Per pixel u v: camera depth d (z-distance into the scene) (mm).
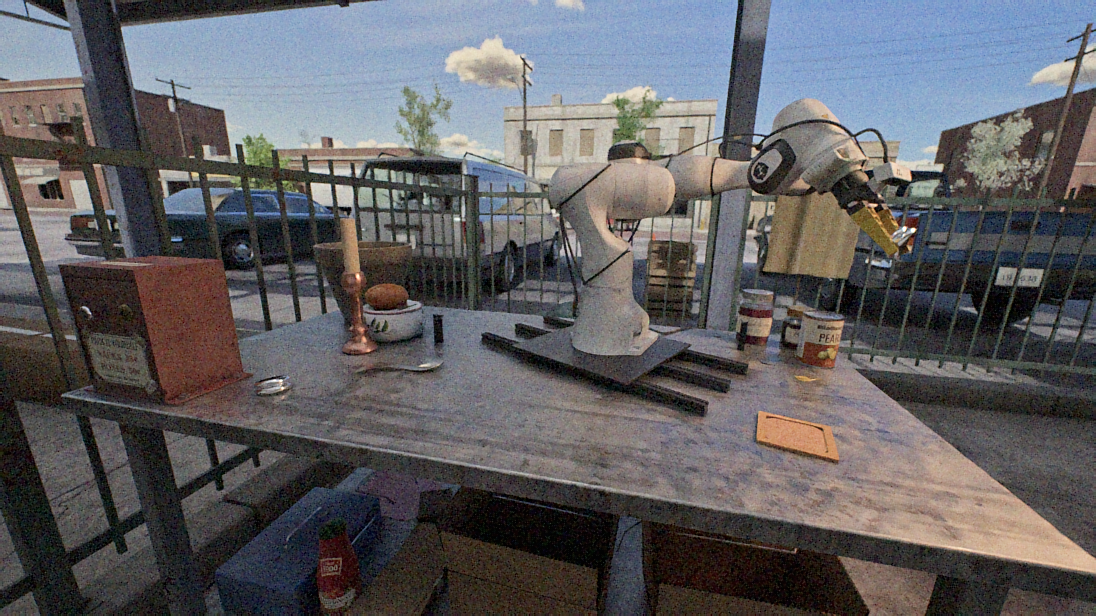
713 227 2564
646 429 605
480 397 695
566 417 635
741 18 2444
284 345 928
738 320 1022
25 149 830
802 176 709
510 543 1011
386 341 960
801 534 431
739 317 1017
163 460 757
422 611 840
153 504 749
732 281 2568
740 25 2453
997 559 391
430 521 1120
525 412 647
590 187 769
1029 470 1819
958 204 2262
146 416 633
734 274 2555
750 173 831
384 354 886
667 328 1137
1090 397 2288
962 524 431
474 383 750
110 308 622
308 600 841
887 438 596
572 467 511
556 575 705
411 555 968
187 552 811
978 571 398
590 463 520
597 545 942
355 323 886
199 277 680
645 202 780
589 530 938
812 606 748
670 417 642
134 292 602
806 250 2467
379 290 960
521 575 732
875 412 675
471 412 643
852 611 647
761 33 2228
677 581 917
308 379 751
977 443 2030
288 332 1023
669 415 648
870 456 550
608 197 775
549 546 980
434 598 893
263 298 1375
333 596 823
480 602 786
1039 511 1563
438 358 870
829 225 2397
